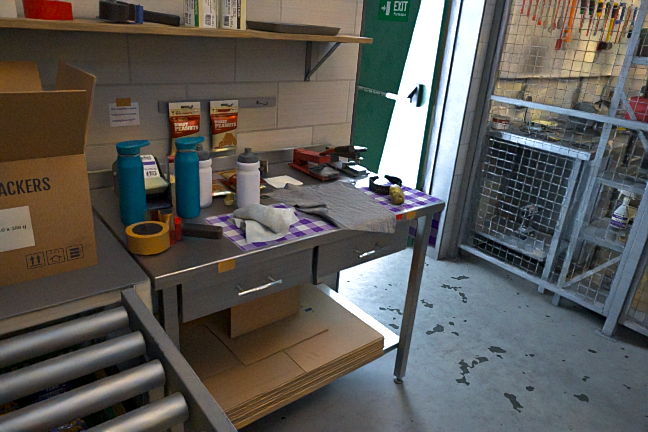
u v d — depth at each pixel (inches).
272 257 53.53
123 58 63.24
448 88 116.01
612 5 137.41
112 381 33.09
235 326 71.92
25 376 32.90
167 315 48.71
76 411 31.35
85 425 59.91
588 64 141.62
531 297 114.50
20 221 40.99
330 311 81.42
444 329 99.66
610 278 109.45
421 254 73.82
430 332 98.31
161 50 65.89
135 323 40.04
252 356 68.92
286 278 56.75
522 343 97.22
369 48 134.33
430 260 128.53
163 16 57.70
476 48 108.47
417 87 119.65
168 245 50.53
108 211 58.56
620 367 92.45
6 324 38.43
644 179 100.15
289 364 68.31
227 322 75.96
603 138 95.93
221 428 29.74
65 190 42.42
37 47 56.95
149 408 31.22
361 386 82.28
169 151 71.57
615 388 86.75
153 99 67.49
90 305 42.29
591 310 111.09
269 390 63.53
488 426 76.13
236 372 65.97
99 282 43.73
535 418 78.48
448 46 113.85
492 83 111.86
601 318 108.22
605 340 100.40
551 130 122.72
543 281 111.52
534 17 116.18
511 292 115.98
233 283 51.96
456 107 115.24
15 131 37.31
